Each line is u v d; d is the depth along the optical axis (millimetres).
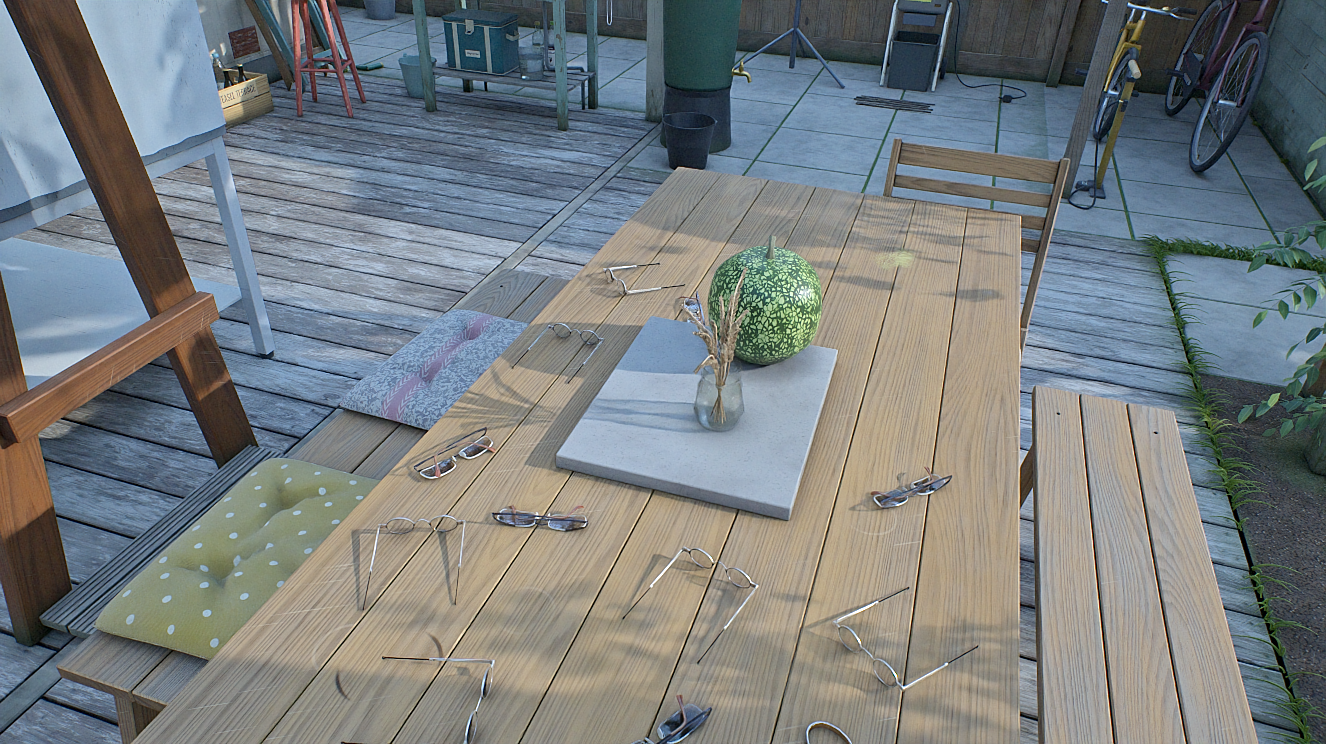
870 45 6333
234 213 2677
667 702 1011
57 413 1850
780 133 5056
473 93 5545
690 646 1077
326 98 5363
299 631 1082
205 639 1378
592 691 1020
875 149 4868
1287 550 2329
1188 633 1501
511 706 1001
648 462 1330
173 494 2389
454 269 3531
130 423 2637
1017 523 1278
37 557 1926
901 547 1230
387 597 1129
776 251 1520
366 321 3176
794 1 6353
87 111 1830
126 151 1932
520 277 2514
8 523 1846
